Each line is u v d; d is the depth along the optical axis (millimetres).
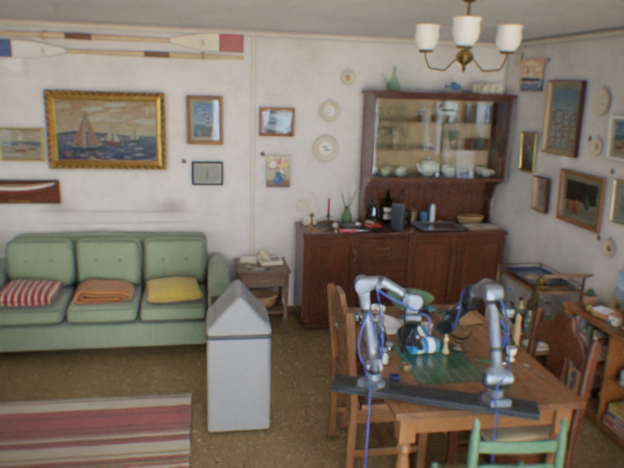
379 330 3156
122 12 3977
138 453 3374
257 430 3646
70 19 4585
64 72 4737
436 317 3498
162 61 4841
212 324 3448
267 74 5004
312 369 4453
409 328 2551
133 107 4869
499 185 5500
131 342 4448
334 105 5147
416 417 2464
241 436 3579
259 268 4988
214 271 4725
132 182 5024
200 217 5191
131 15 4146
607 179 4033
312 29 4748
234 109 5026
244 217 5257
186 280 4671
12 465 3233
